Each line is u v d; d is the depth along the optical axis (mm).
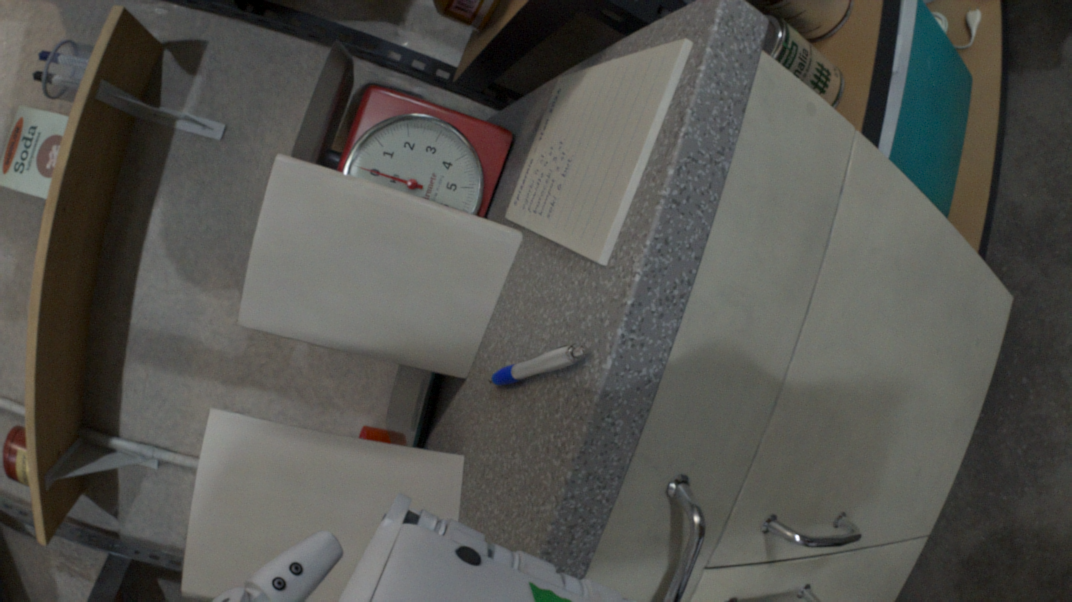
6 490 489
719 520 379
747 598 428
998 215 745
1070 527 501
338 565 340
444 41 684
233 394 660
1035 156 678
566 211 350
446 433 488
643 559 353
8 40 371
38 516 408
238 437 334
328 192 362
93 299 543
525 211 427
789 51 474
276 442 348
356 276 396
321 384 715
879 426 460
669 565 367
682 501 333
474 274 432
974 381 567
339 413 735
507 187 517
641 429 286
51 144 406
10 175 379
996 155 665
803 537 383
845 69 520
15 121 369
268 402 685
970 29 707
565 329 320
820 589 492
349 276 394
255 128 603
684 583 314
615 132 314
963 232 706
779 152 328
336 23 591
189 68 541
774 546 424
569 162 369
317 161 485
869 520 502
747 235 329
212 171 590
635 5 351
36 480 406
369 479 376
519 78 743
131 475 604
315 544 117
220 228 611
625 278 273
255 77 586
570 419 286
